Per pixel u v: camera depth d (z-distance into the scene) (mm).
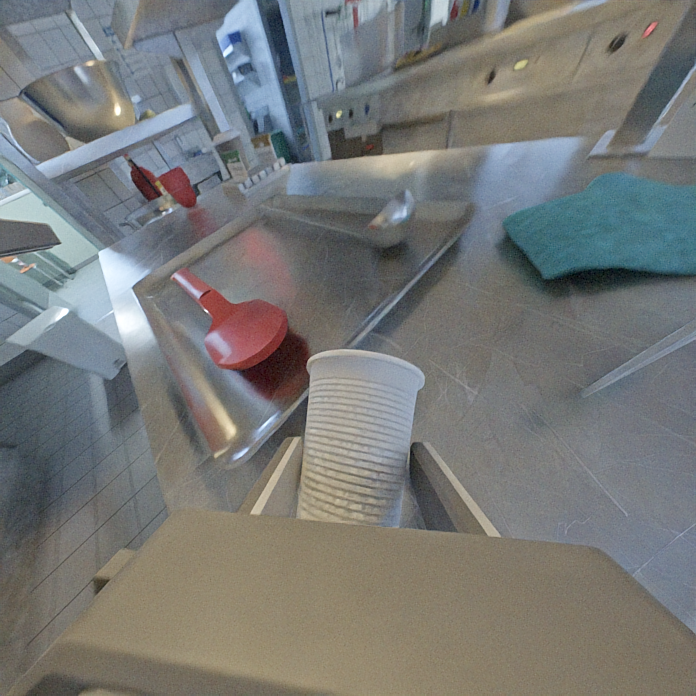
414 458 97
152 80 2061
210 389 201
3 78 934
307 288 258
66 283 4047
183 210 743
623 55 764
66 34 1687
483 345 158
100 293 3171
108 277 515
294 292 260
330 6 2734
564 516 99
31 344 1380
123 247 659
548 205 191
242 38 3683
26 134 742
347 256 276
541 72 896
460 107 1123
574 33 797
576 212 172
